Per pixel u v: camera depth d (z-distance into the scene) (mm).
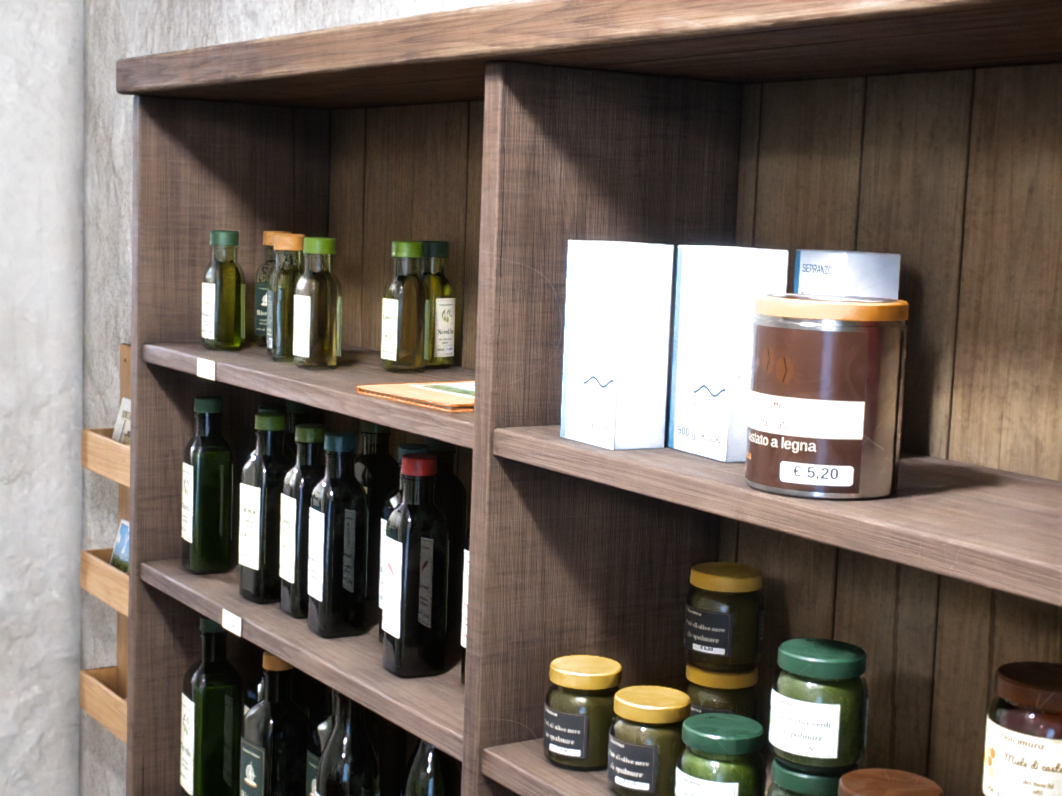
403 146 1905
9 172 2811
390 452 1955
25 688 2930
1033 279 1166
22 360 2859
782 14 983
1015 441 1183
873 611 1306
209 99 1951
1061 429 1150
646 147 1362
